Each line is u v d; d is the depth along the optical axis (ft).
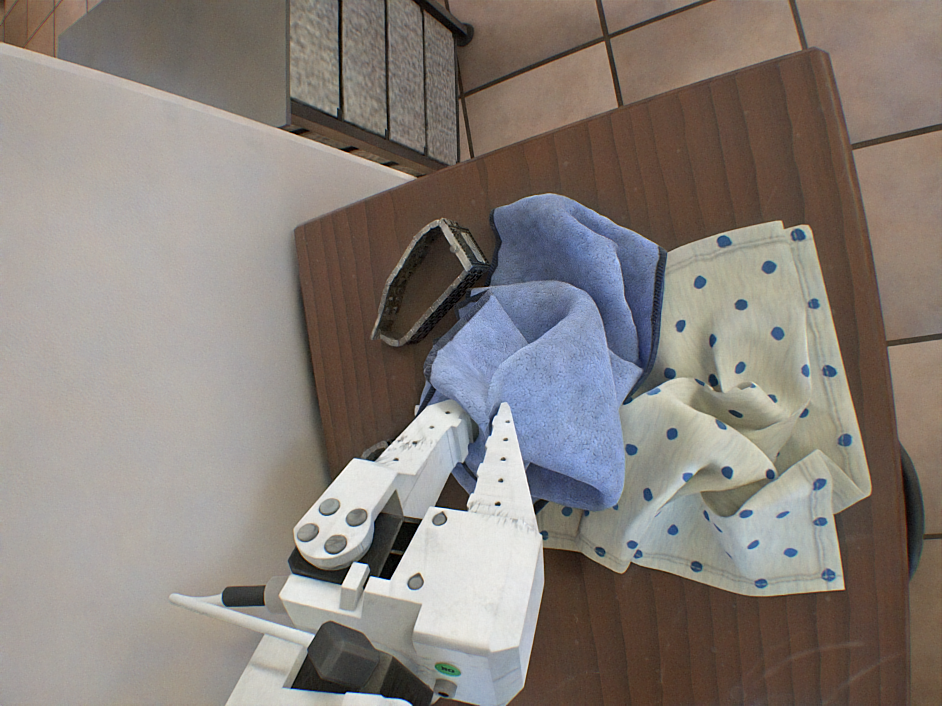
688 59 3.129
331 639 0.381
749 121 0.761
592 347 0.719
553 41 3.540
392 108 3.117
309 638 0.403
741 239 0.769
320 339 1.216
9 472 0.730
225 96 2.573
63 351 0.824
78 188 0.872
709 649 0.841
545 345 0.696
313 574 0.476
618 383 0.774
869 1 2.609
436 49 3.521
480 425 0.638
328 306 1.197
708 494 0.764
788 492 0.676
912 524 0.931
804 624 0.767
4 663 0.674
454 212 1.021
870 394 0.709
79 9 6.824
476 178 0.993
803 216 0.736
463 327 0.795
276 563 1.129
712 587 0.835
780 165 0.746
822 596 0.753
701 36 3.077
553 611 0.978
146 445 0.926
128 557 0.866
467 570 0.448
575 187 0.902
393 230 1.094
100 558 0.825
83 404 0.841
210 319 1.078
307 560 0.474
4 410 0.737
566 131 0.902
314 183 1.394
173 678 0.891
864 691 0.725
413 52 3.291
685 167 0.812
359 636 0.406
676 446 0.738
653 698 0.893
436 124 3.534
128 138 0.962
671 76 3.188
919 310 2.644
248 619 0.442
